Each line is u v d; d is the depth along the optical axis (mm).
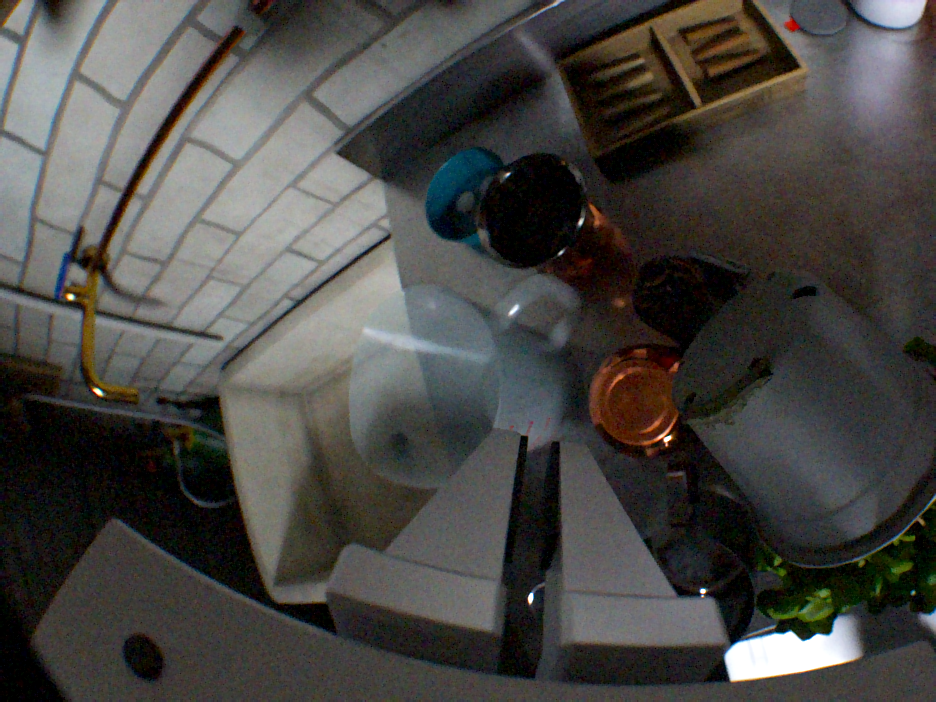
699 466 337
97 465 597
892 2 325
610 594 61
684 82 371
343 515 784
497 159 411
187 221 372
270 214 448
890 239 331
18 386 274
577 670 52
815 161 359
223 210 396
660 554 328
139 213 312
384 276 613
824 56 374
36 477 388
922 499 156
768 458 168
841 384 160
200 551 892
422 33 350
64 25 105
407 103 402
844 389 160
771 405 160
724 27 394
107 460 692
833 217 347
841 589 170
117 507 659
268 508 640
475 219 430
